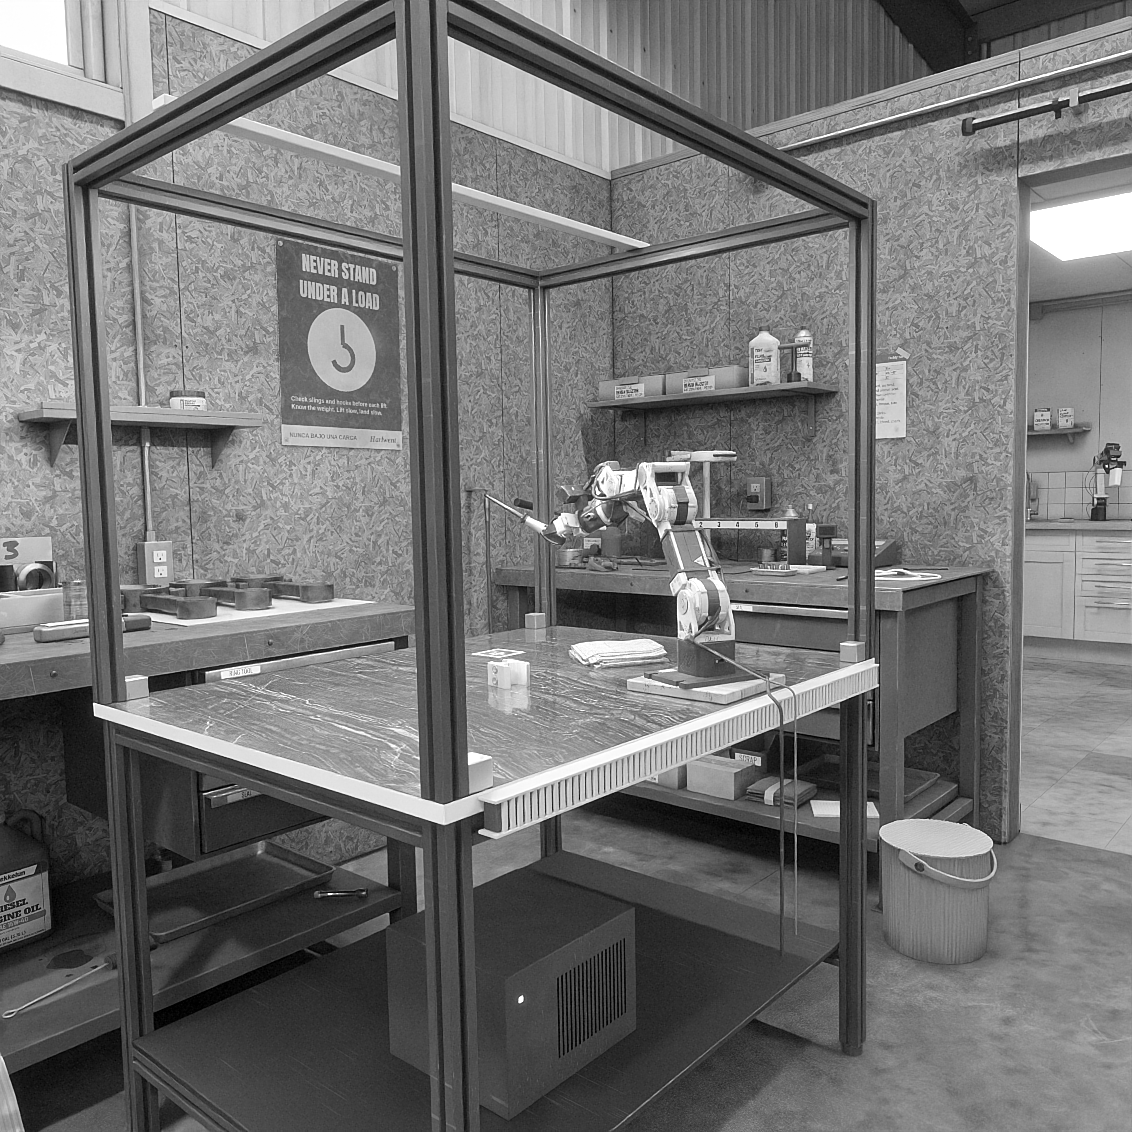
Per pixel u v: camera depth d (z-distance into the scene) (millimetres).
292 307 2840
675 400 3571
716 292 3657
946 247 3091
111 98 2417
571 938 1538
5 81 2235
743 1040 2036
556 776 1170
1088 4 6335
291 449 2859
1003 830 3107
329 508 2968
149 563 2492
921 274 3149
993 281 3006
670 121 1339
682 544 1703
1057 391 6736
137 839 1660
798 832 2789
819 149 3347
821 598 2651
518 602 3471
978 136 3004
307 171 2866
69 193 1571
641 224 3859
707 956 1925
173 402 2500
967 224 3044
